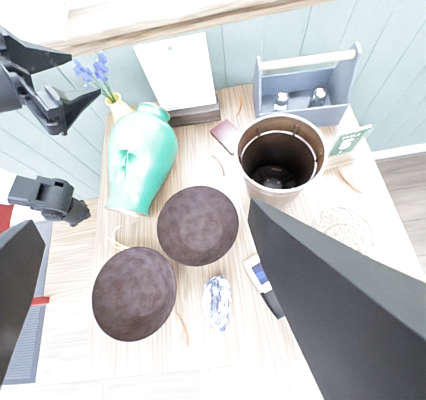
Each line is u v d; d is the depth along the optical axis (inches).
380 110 37.04
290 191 14.75
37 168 39.82
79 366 44.55
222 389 25.88
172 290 18.37
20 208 59.62
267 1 19.16
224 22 22.00
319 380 2.14
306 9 21.89
